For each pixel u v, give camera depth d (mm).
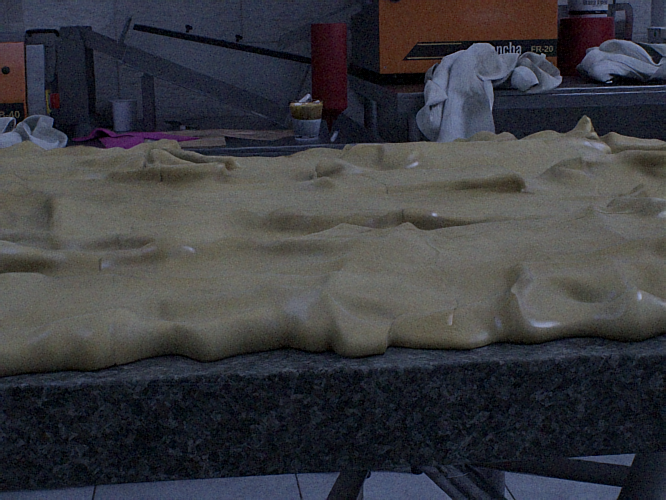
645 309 615
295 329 609
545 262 695
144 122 2459
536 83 2181
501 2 2403
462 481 677
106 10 2759
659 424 600
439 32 2400
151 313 635
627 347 602
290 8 2817
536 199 955
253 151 2174
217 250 742
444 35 2402
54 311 624
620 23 2937
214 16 2796
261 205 929
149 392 569
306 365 583
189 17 2789
